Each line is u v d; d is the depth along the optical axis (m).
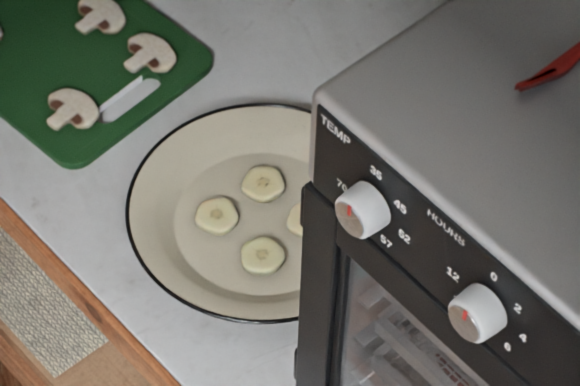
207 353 1.036
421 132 0.727
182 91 1.150
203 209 1.086
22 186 1.110
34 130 1.128
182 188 1.104
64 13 1.187
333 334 0.896
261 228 1.086
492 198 0.706
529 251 0.691
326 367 0.923
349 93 0.740
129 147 1.128
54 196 1.105
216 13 1.195
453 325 0.722
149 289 1.063
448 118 0.731
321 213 0.807
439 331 0.778
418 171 0.715
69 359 1.488
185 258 1.074
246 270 1.062
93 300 1.059
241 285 1.062
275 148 1.121
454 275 0.730
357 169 0.746
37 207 1.100
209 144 1.115
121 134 1.126
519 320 0.706
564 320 0.677
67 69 1.158
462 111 0.733
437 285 0.749
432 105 0.735
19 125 1.130
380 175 0.731
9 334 1.508
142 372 1.055
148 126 1.138
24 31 1.178
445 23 0.762
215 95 1.153
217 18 1.193
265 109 1.123
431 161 0.718
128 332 1.046
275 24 1.189
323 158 0.767
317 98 0.742
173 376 1.029
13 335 1.508
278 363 1.031
